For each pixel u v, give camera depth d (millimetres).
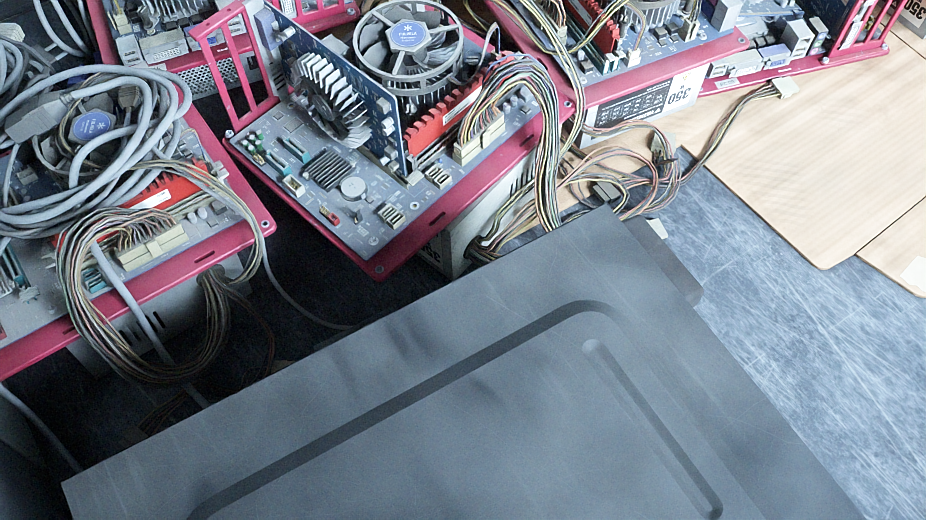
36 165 679
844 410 682
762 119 842
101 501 444
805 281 747
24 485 566
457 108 678
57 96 611
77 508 442
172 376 648
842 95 861
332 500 440
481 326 503
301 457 455
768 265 755
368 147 676
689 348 498
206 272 666
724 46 768
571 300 514
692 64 755
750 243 767
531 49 762
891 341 716
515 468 451
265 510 436
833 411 682
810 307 733
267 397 477
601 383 478
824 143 827
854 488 648
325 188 666
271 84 699
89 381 685
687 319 508
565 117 714
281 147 693
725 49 766
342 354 492
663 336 502
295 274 742
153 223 609
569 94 733
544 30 758
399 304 728
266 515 435
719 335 717
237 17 746
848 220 778
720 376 489
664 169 806
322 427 468
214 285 661
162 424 667
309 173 672
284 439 464
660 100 812
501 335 500
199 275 662
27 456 616
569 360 485
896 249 762
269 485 444
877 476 653
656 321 507
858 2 810
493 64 637
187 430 466
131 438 652
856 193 795
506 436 460
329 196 667
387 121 602
